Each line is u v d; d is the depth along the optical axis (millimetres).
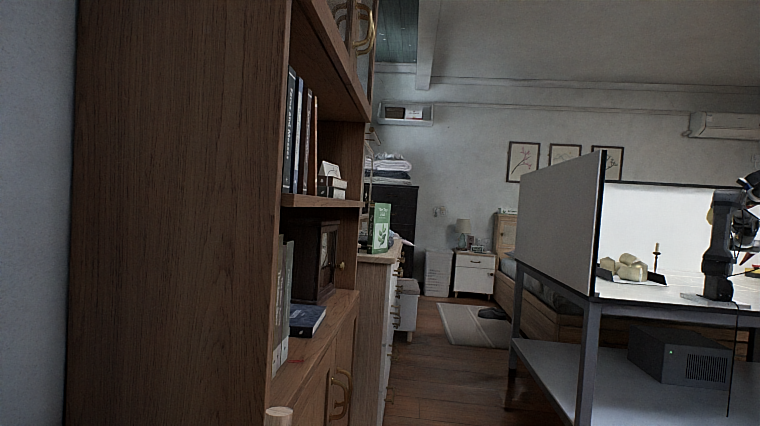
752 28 3061
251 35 512
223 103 519
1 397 474
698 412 1617
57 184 529
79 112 541
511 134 4638
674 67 3920
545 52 3762
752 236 1582
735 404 1713
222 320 530
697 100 4419
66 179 542
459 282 4361
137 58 530
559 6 2924
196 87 522
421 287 4797
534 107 4590
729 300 1363
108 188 540
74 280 550
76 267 549
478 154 4685
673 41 3364
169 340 539
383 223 1524
